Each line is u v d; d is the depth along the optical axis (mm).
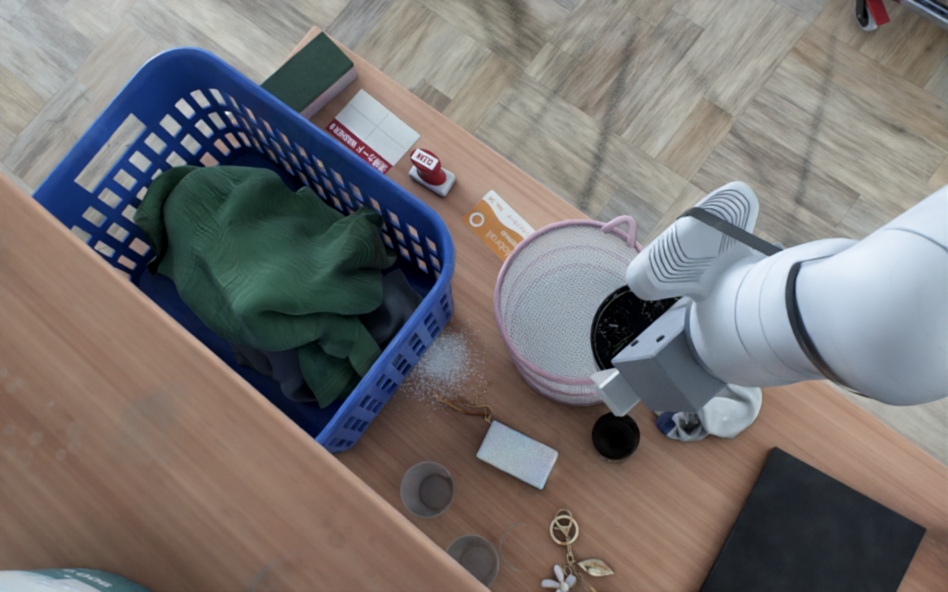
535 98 2078
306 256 1005
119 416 429
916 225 363
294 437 415
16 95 2269
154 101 1013
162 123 2193
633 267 524
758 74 2020
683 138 2007
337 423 857
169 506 415
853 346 364
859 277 358
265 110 983
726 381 548
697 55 2050
